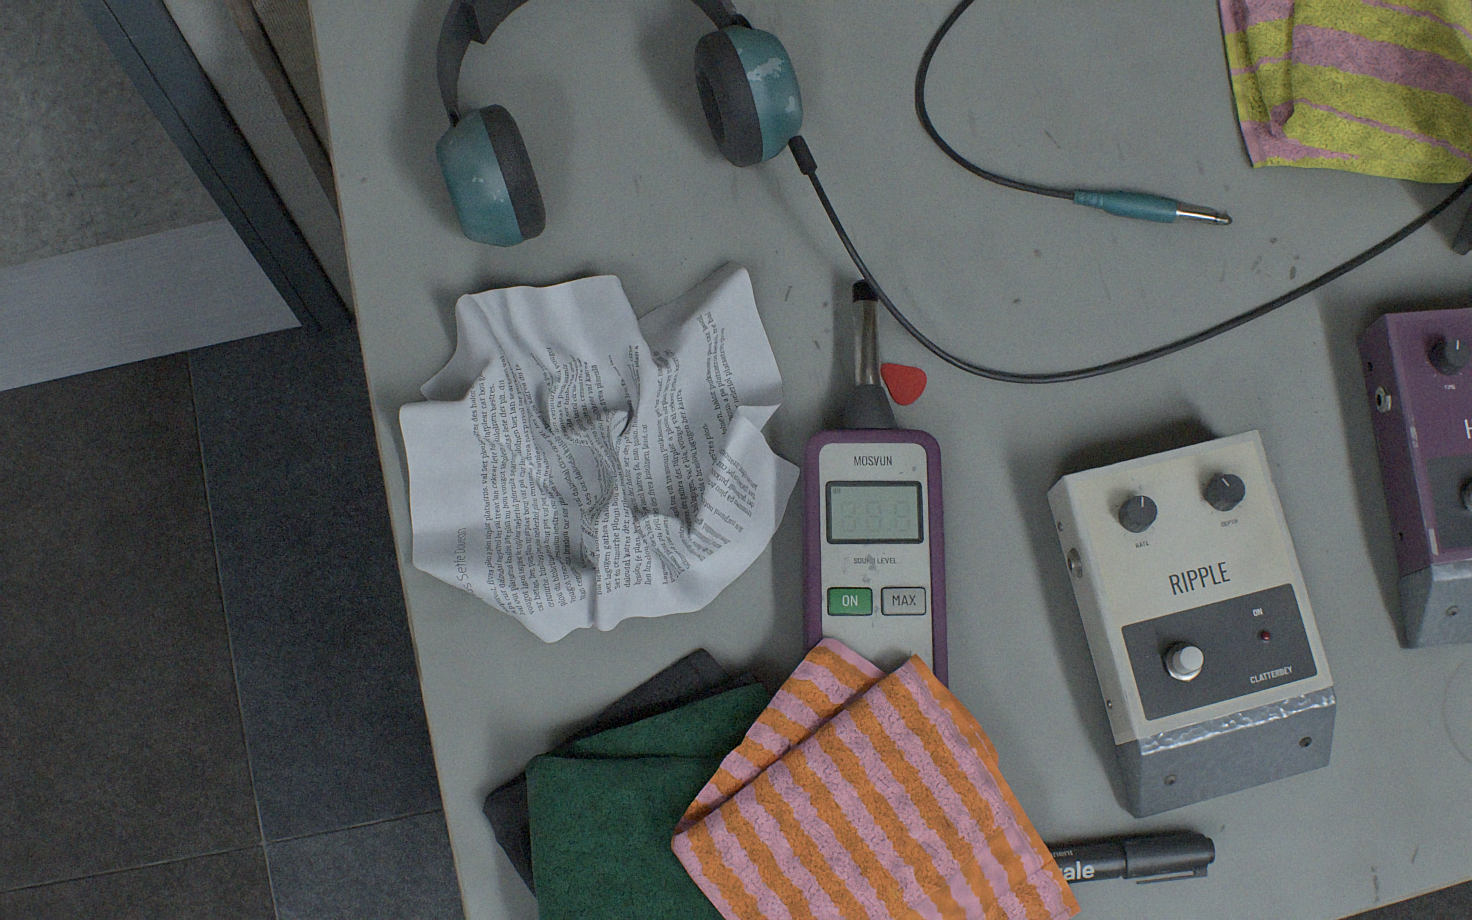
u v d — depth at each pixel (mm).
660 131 896
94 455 1620
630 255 879
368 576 1596
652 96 901
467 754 814
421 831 1538
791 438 856
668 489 845
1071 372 867
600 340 854
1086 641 833
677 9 915
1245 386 867
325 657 1576
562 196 886
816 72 906
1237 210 891
